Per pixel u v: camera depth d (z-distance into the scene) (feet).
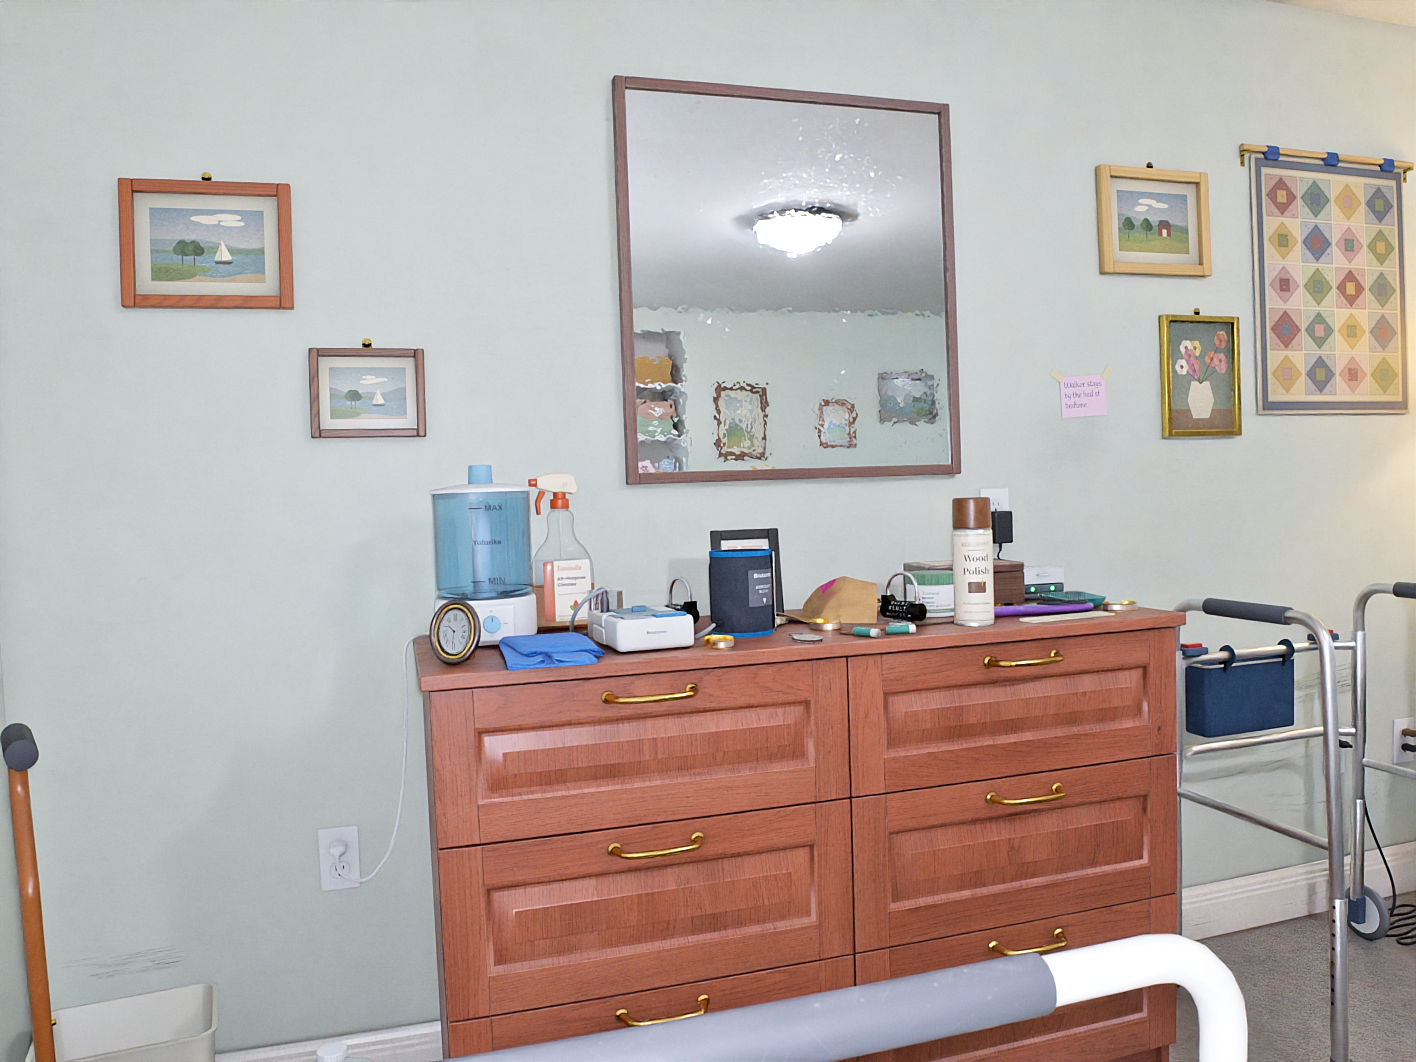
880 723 5.371
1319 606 8.169
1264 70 7.898
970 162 7.168
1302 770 8.163
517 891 4.878
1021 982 1.654
